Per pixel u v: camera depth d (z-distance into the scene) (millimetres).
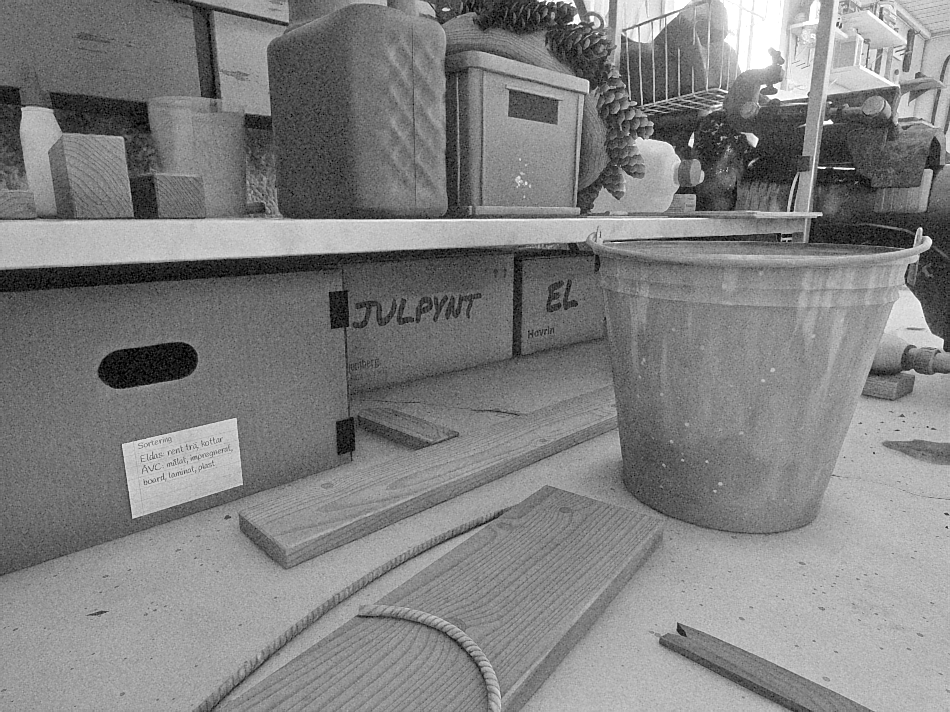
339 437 705
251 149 1534
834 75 3933
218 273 921
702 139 1484
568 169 767
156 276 865
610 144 860
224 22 1080
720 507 560
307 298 648
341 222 528
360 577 494
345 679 356
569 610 418
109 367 842
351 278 958
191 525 578
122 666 396
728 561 518
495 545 500
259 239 480
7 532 494
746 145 1468
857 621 441
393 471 648
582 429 781
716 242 733
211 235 455
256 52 1127
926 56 5520
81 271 800
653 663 399
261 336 618
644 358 560
